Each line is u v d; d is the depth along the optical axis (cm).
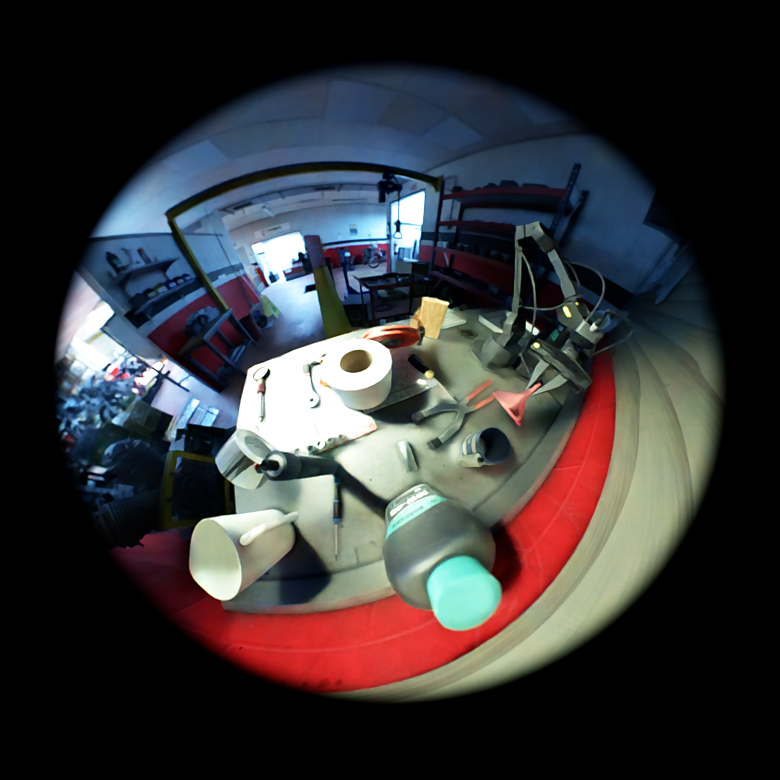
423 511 11.2
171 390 125.9
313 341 186.4
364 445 28.1
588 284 54.5
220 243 113.2
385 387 30.2
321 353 42.4
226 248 133.6
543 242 14.4
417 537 7.4
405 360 43.0
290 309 272.0
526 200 50.2
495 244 118.6
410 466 23.5
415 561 5.1
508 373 39.4
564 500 8.6
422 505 12.7
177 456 19.6
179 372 157.7
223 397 125.3
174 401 112.3
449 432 28.1
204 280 96.5
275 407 32.9
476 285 154.6
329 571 12.0
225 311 121.2
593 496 5.5
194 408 79.6
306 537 15.7
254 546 7.7
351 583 9.2
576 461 12.3
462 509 8.9
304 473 13.8
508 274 128.2
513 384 37.7
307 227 386.7
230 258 151.8
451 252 147.0
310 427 30.1
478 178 68.7
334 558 13.8
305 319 231.8
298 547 14.1
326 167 64.5
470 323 59.7
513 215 76.1
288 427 29.7
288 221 329.3
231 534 6.7
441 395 35.7
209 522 6.9
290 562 11.8
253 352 178.6
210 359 118.3
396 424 31.1
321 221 389.3
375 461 26.1
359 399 28.0
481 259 117.7
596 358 35.5
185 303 75.2
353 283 368.9
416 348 47.1
